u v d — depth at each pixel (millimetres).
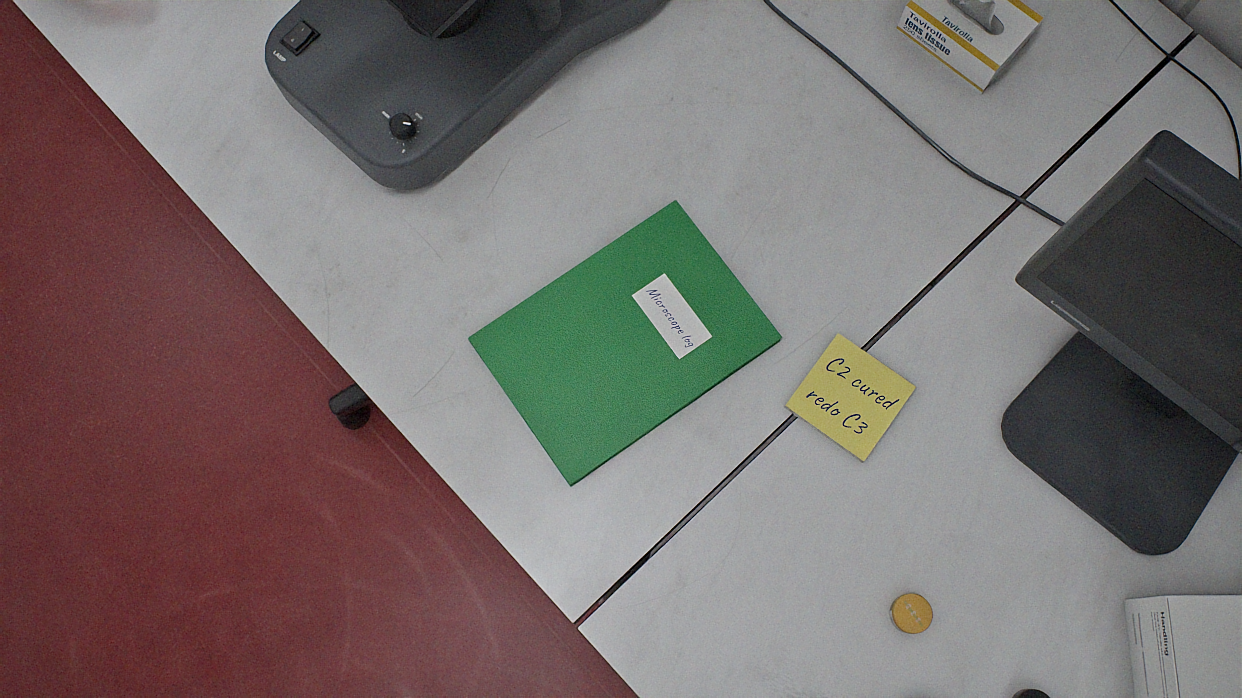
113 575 1611
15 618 1597
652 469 888
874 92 966
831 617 857
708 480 885
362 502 1635
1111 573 863
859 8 993
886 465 887
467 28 920
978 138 959
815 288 926
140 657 1581
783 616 857
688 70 979
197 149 964
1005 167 952
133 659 1580
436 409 902
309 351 1695
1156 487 868
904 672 846
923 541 871
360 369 912
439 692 1564
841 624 855
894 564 867
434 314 923
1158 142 591
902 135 961
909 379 905
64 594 1605
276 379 1684
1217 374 694
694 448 892
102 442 1662
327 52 918
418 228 943
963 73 965
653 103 971
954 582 863
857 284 926
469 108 904
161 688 1570
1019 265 929
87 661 1580
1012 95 970
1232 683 774
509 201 949
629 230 928
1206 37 987
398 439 1658
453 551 1615
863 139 960
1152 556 866
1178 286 651
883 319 918
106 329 1707
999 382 903
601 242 938
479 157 960
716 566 868
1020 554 868
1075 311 756
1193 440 877
